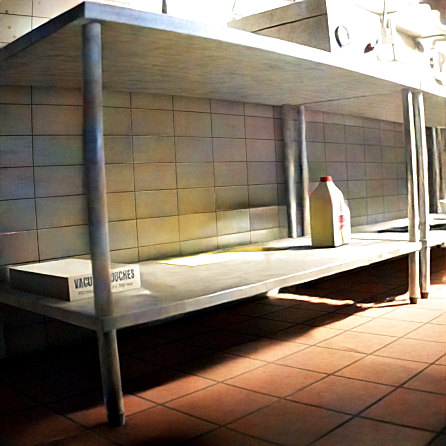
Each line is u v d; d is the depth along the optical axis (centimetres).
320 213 215.2
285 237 265.5
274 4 258.4
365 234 260.4
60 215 181.8
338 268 175.5
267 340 183.7
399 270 304.4
